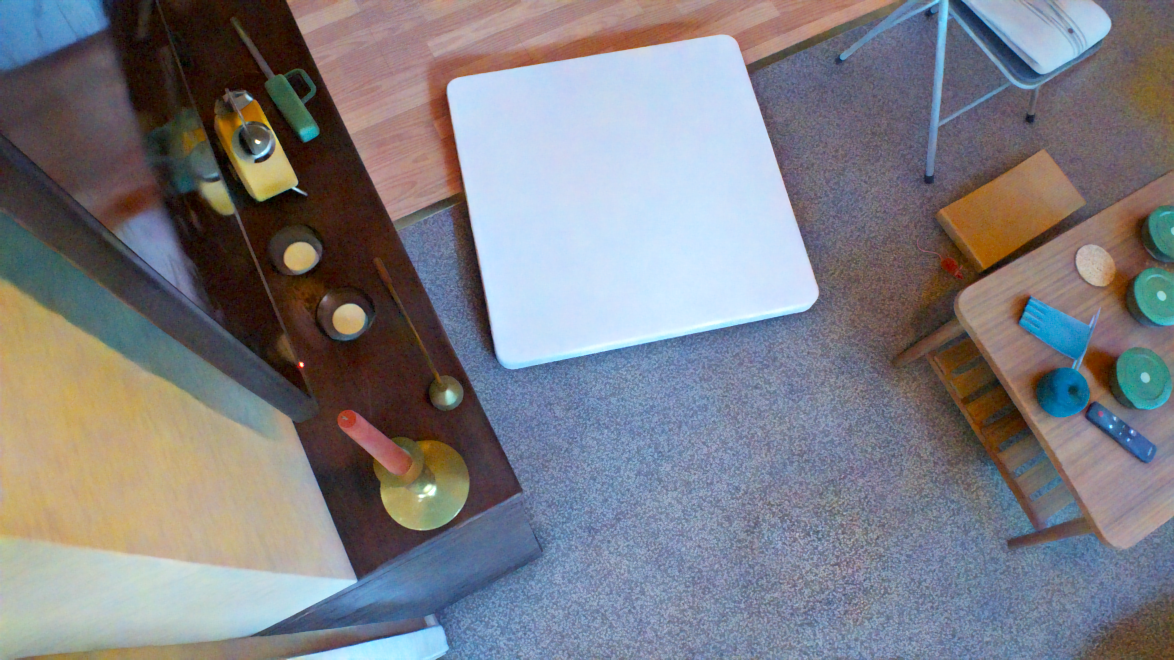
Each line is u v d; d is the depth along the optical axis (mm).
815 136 2265
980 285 1662
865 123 2285
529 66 2242
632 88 2229
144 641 530
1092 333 1636
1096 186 2249
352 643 1049
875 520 1923
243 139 770
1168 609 1868
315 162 906
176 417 492
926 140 2274
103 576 354
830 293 2111
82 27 404
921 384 2038
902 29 2400
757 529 1908
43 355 351
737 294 2039
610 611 1837
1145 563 1904
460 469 795
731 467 1953
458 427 814
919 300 2113
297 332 841
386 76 2283
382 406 818
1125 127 2323
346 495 788
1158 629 1852
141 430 429
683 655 1812
